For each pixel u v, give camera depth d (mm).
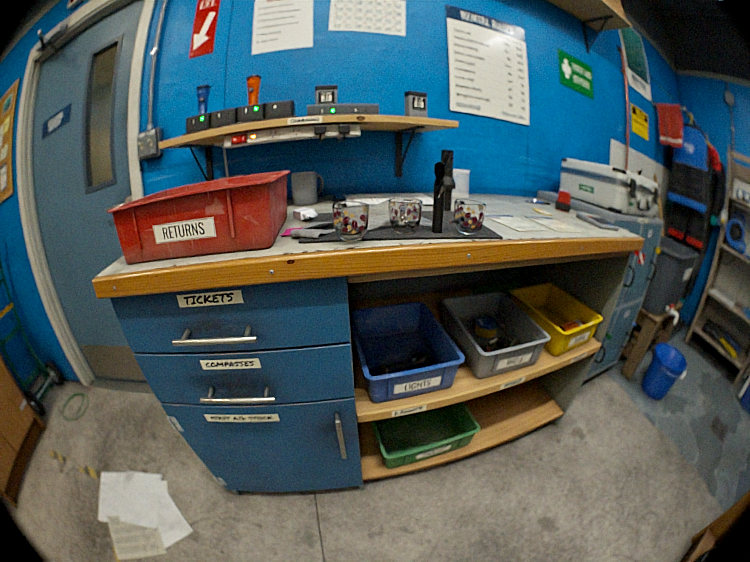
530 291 1028
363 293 1158
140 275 369
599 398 1109
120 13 426
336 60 791
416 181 1034
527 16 784
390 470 835
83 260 857
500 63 878
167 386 486
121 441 791
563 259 605
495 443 903
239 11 612
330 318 501
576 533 508
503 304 967
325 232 513
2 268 540
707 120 860
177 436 940
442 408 1097
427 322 882
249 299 454
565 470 793
